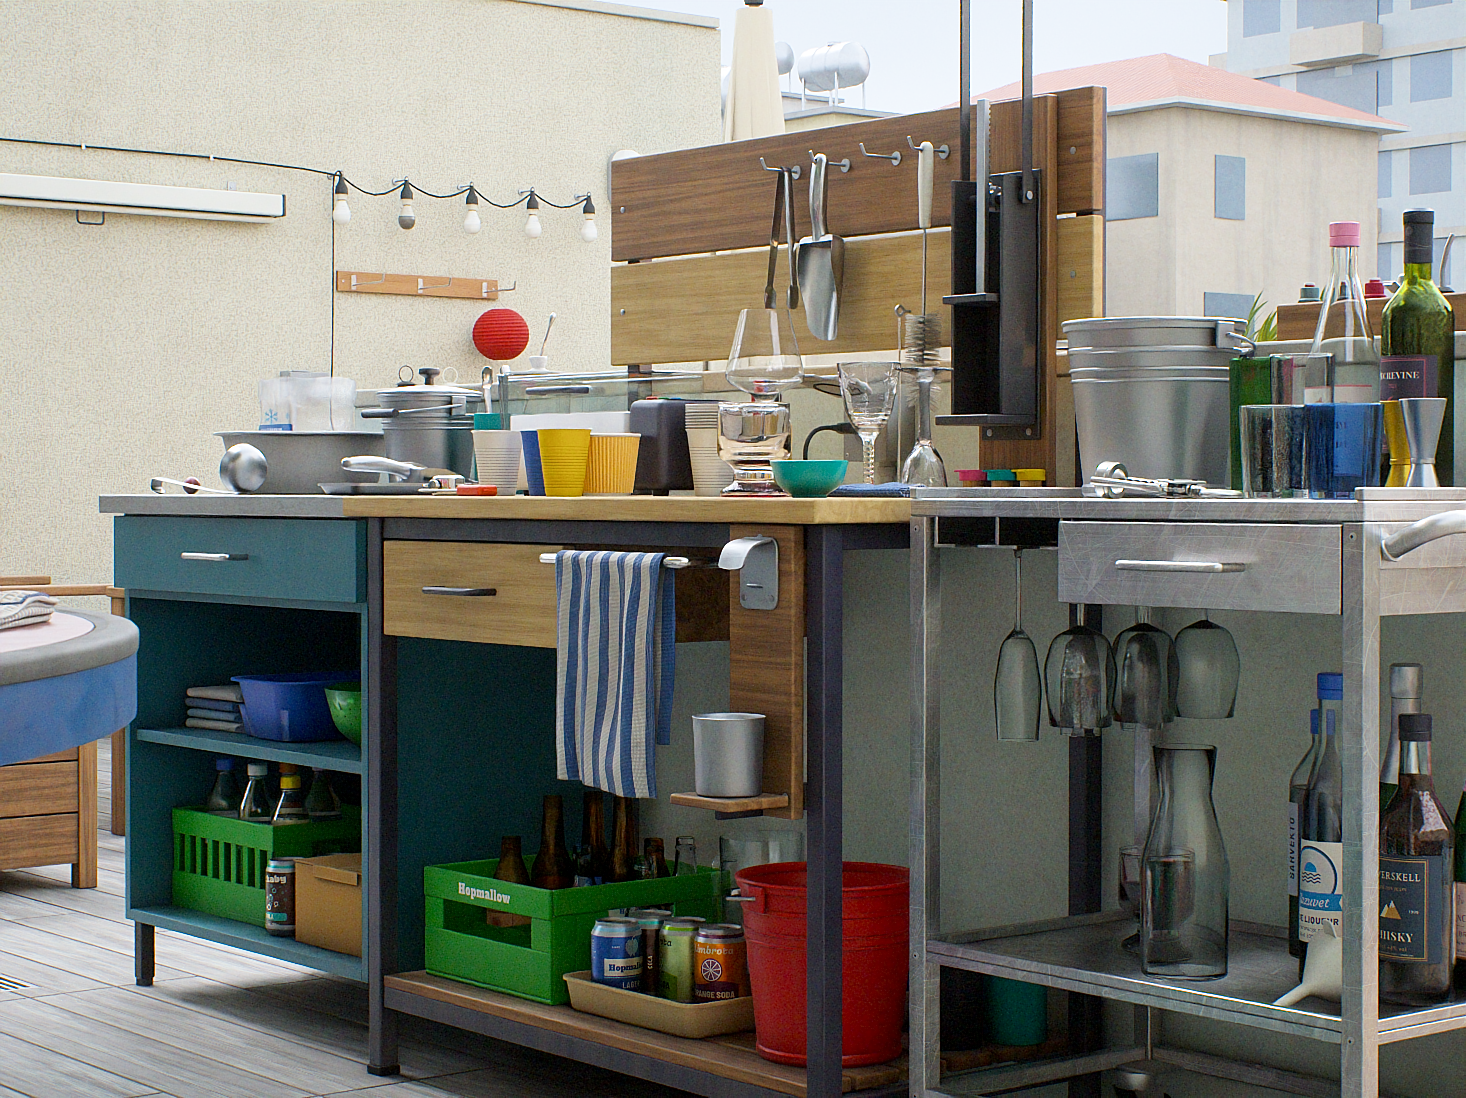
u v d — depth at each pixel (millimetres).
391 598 3723
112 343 8807
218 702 4367
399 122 9479
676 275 3901
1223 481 3048
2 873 5723
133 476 8860
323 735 4187
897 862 3630
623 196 3998
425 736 3902
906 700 3612
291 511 3923
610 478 3537
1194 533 2689
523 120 9808
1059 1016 3401
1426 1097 2972
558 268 9915
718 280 3827
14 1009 4235
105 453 8797
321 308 9293
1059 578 2832
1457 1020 2632
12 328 8590
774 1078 3099
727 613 3576
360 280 9369
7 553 8591
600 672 3218
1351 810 2544
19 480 8612
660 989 3467
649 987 3502
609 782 3195
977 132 3315
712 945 3390
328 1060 3855
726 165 3810
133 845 4418
